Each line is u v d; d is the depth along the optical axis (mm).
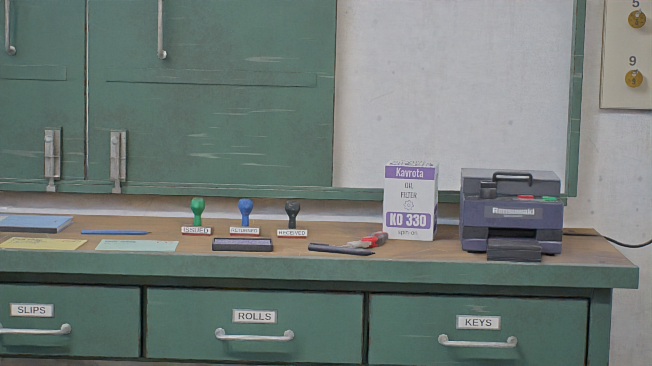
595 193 3066
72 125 3020
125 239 2773
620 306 3097
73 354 2674
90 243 2718
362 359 2721
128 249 2654
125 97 3011
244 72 2999
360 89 3043
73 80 3008
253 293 2655
